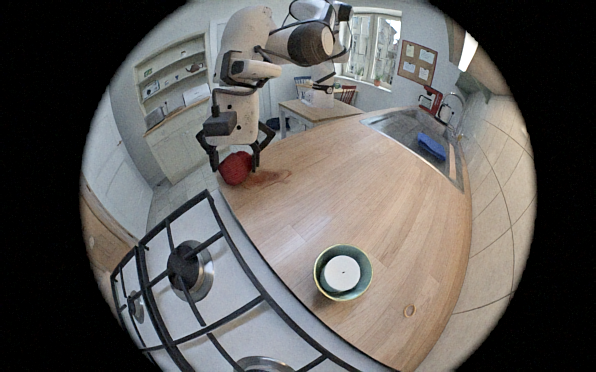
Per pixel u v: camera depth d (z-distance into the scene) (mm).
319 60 190
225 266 223
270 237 225
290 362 120
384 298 163
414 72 1043
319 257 143
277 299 197
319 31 130
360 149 391
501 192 120
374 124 539
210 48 878
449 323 92
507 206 84
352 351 133
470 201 288
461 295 120
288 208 261
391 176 327
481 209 206
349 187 297
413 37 640
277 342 146
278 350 136
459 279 151
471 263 152
